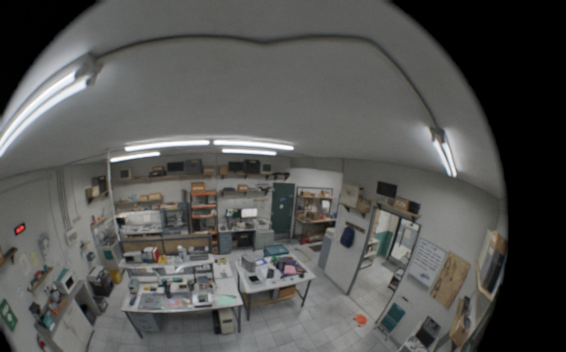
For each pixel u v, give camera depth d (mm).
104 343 1622
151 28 145
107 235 3657
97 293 2591
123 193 4172
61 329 913
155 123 1060
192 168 4336
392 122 572
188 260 2258
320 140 1690
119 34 112
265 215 5652
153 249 2172
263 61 377
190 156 4420
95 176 2994
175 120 1072
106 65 213
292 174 5415
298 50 286
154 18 112
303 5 96
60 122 377
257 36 244
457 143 244
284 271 2874
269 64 393
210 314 2814
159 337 2138
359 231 2879
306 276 2739
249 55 344
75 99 288
